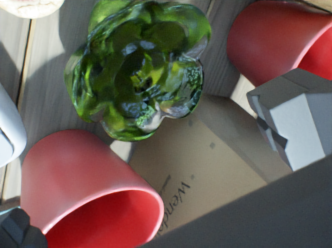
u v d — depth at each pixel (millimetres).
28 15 204
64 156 239
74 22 236
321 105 65
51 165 234
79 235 281
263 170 284
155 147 316
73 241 274
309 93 66
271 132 81
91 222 292
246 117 354
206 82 350
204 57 328
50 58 240
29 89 244
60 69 249
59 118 272
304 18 262
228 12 313
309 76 72
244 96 402
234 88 382
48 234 265
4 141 194
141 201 274
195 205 261
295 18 268
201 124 271
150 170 317
